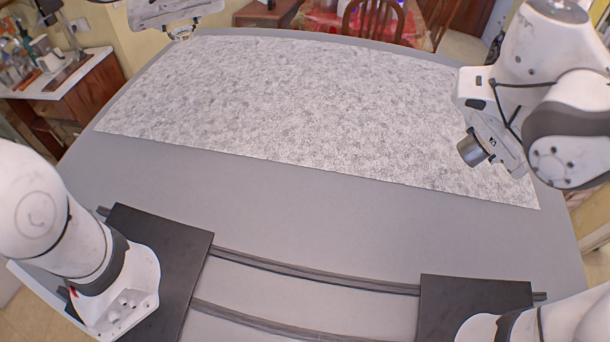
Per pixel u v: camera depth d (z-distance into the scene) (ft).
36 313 3.085
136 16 1.137
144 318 1.244
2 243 0.375
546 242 1.678
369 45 3.416
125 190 1.875
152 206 1.805
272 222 1.784
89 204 1.767
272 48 3.238
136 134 2.252
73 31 2.910
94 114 3.653
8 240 0.387
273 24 6.871
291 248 1.677
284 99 2.565
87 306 0.992
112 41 3.544
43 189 0.492
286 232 1.744
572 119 0.484
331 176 2.031
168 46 3.422
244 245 1.673
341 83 2.768
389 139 2.281
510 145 1.059
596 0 3.702
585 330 0.373
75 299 1.014
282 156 2.123
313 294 1.501
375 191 1.961
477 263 1.608
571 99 0.521
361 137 2.281
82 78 3.182
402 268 1.605
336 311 1.440
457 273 1.572
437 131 2.383
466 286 1.433
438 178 2.042
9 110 3.519
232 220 1.778
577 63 0.558
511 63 0.758
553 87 0.637
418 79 2.928
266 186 1.957
